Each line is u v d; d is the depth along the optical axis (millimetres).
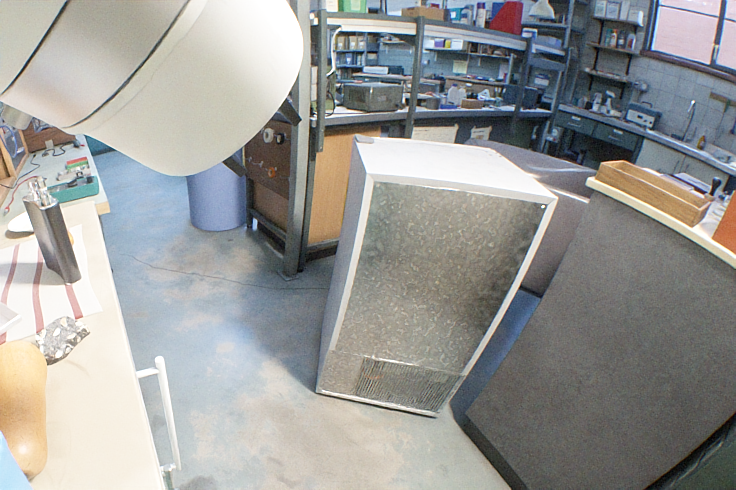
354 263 838
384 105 1291
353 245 816
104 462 251
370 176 686
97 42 57
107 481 238
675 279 252
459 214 619
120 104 72
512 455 710
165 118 89
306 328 1490
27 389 267
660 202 259
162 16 54
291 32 79
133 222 2825
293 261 1753
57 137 1732
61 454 263
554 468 563
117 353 345
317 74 1173
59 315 415
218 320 1658
